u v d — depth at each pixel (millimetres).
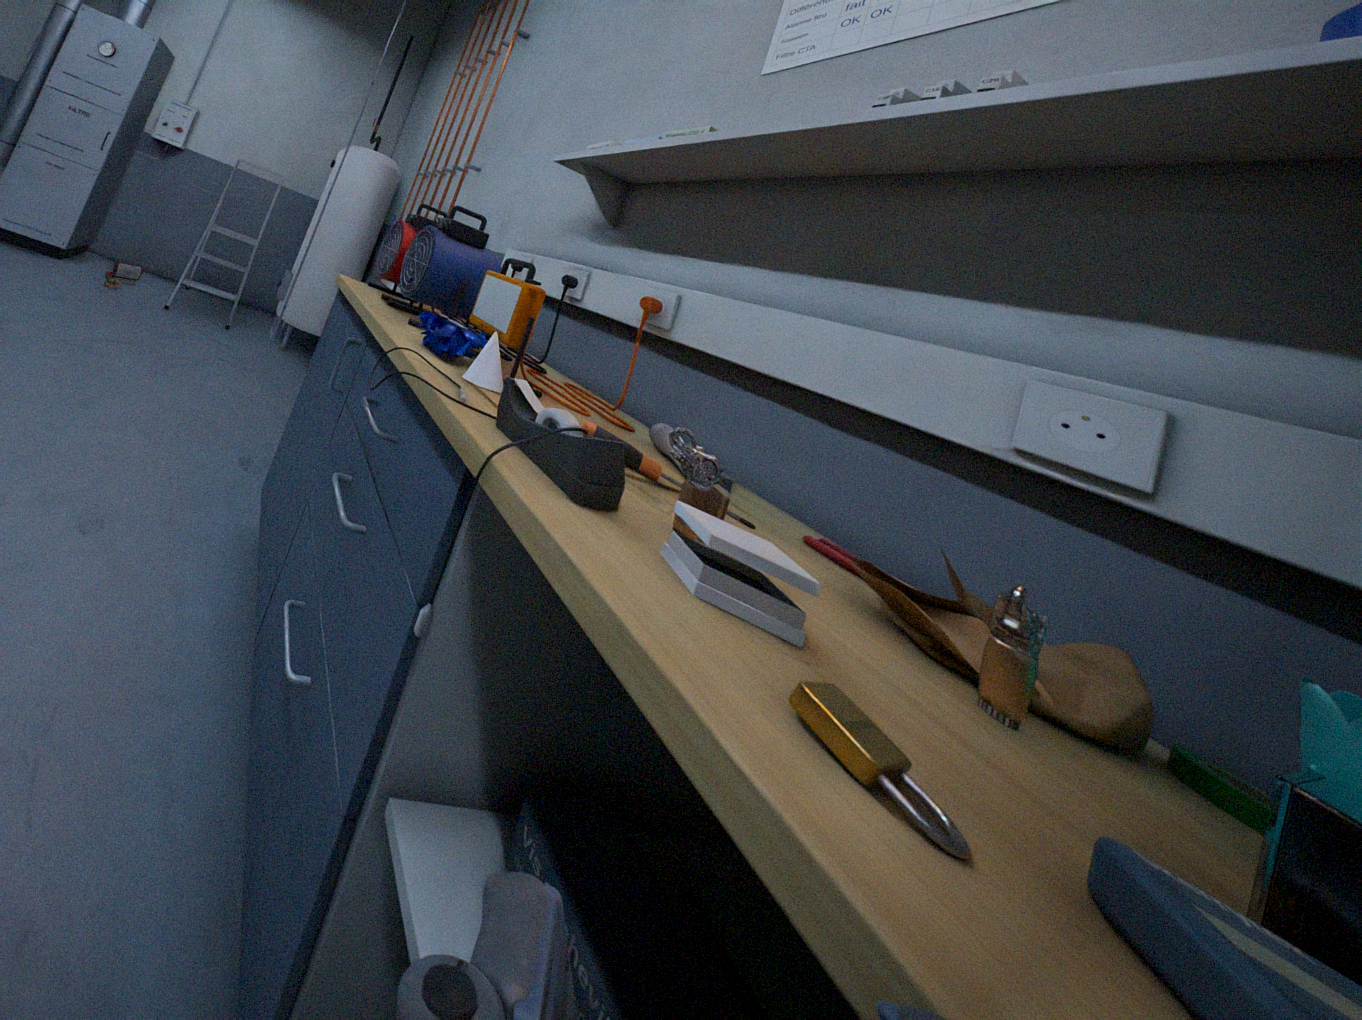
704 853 553
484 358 750
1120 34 579
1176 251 489
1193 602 416
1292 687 370
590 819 477
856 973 166
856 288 730
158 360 2383
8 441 1430
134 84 3455
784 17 1029
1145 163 522
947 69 727
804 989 446
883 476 624
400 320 1097
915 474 598
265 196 4211
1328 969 184
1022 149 575
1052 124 518
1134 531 453
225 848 743
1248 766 374
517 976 64
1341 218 420
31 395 1698
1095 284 528
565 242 1459
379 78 4448
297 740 654
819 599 432
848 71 864
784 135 749
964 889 194
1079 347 522
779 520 646
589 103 1630
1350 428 386
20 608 976
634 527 432
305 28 4304
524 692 530
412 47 4520
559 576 340
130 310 2930
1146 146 499
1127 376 488
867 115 638
